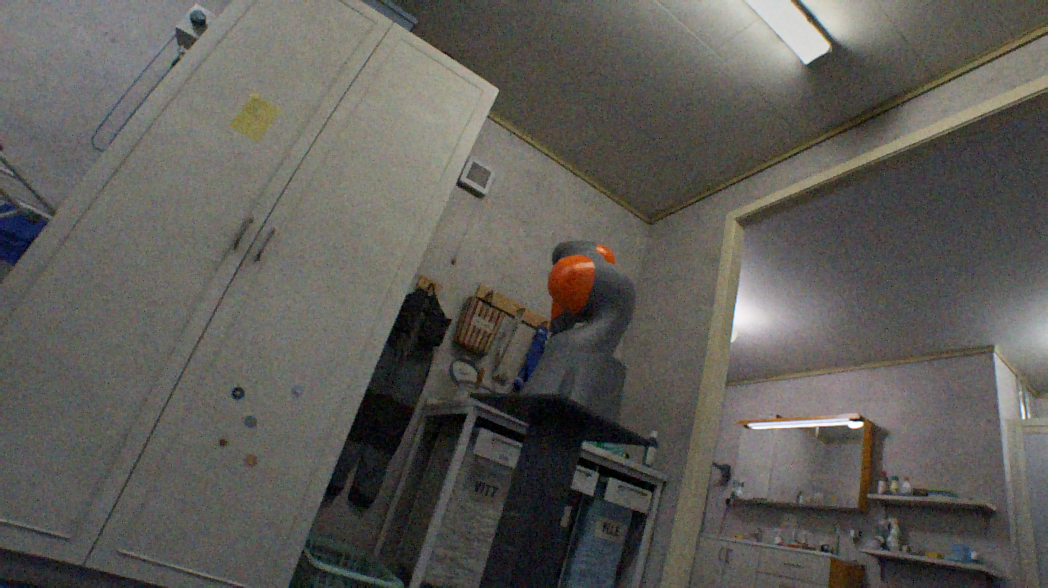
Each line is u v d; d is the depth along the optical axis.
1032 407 3.488
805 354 4.235
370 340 1.592
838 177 2.041
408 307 2.150
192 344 1.325
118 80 1.846
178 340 1.308
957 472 3.094
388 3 2.046
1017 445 2.969
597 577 1.920
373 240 1.670
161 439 1.233
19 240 1.443
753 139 2.395
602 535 1.973
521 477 1.173
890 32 1.702
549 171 2.894
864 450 3.620
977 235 2.416
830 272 3.124
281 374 1.433
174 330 1.308
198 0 2.077
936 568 2.942
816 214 2.707
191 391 1.298
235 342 1.386
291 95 1.626
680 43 2.057
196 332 1.337
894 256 2.785
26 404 1.097
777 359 4.485
